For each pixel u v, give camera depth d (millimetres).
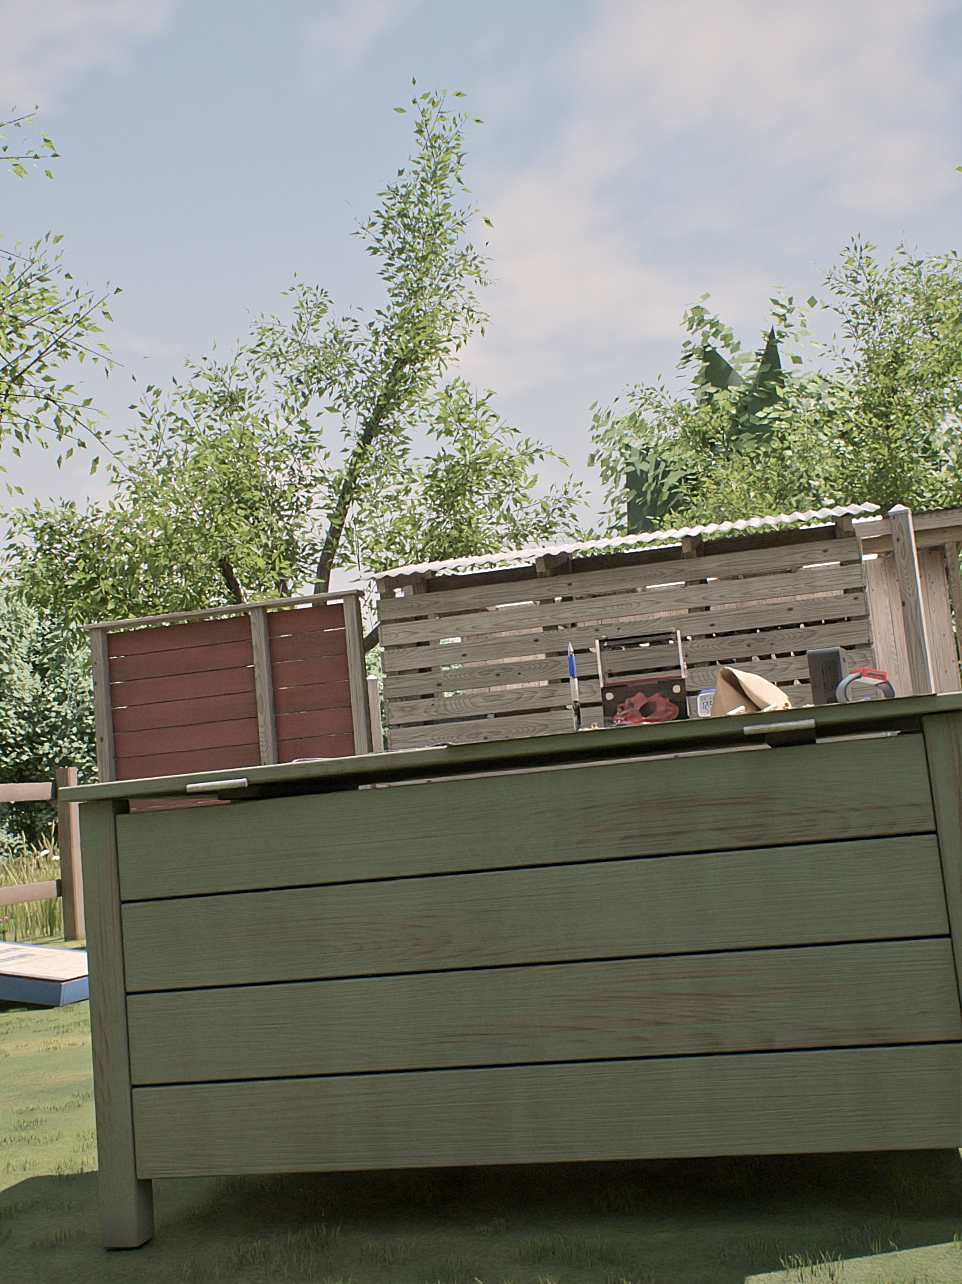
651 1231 1647
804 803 1640
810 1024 1614
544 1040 1682
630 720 2007
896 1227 1580
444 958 1720
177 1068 1786
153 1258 1732
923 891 1600
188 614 7594
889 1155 1883
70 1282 1669
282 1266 1649
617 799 1691
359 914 1751
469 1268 1537
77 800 1829
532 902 1702
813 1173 1829
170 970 1801
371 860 1754
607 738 1674
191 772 7597
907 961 1597
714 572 6874
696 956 1652
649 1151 1642
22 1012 4701
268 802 1793
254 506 23014
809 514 7172
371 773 1863
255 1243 1753
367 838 1758
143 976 1809
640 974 1664
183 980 1795
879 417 28466
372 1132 1720
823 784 1637
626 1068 1657
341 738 7419
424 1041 1716
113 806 1841
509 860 1714
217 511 18874
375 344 23723
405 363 23821
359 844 1759
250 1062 1764
